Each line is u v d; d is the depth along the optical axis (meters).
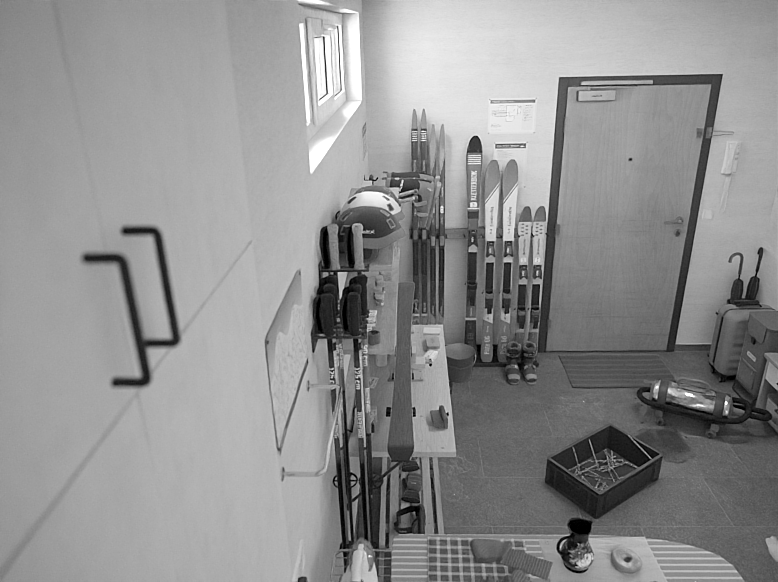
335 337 1.849
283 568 1.336
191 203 0.804
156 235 0.610
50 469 0.486
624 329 4.675
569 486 3.276
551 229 4.384
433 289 4.452
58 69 0.502
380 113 4.120
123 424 0.610
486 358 4.637
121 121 0.611
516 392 4.263
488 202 4.255
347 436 2.280
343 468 2.143
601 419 3.948
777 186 4.221
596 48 3.919
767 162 4.165
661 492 3.319
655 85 3.981
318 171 2.020
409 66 3.997
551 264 4.487
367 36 3.934
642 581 1.785
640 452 3.468
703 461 3.544
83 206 0.539
